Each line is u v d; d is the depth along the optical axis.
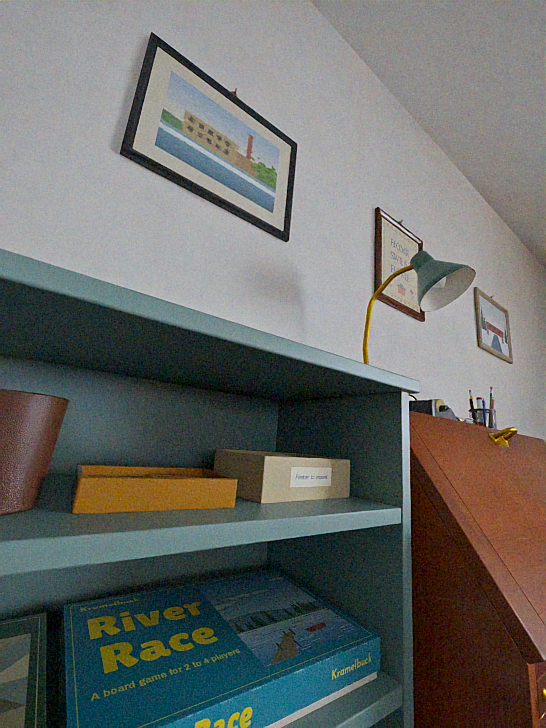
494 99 1.293
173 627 0.377
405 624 0.391
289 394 0.584
